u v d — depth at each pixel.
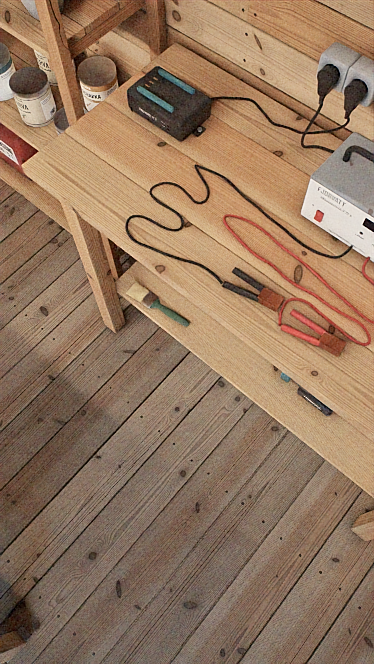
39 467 1.770
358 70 1.027
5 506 1.721
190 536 1.673
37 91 1.550
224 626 1.570
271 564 1.636
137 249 1.108
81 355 1.931
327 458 1.518
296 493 1.720
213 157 1.205
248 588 1.610
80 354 1.944
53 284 2.055
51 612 1.594
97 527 1.689
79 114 1.314
